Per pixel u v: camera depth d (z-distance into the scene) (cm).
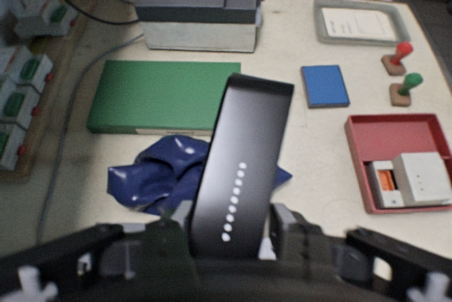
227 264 8.8
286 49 55.7
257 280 7.9
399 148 45.8
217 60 54.6
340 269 11.2
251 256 13.4
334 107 49.3
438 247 39.3
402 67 51.7
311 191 43.2
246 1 48.5
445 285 7.5
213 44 53.3
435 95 50.8
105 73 50.2
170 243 9.0
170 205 36.0
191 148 34.9
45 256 8.7
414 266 8.7
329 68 51.8
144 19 48.6
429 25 186.5
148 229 11.4
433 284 7.5
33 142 45.3
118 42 56.9
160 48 55.1
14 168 43.2
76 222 41.5
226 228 13.6
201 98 47.7
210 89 48.5
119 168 38.1
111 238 10.9
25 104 45.3
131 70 50.4
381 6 61.6
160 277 6.5
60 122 48.9
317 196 42.9
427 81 52.1
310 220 41.3
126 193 37.8
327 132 47.6
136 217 41.8
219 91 48.3
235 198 13.9
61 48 54.1
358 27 57.2
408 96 48.8
